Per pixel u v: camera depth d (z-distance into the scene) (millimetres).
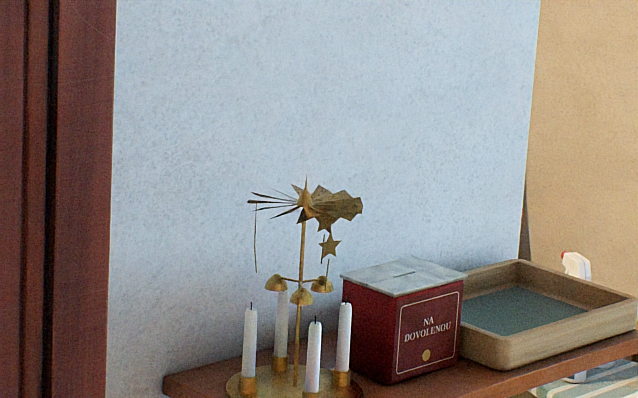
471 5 1898
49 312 1161
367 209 1857
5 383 1152
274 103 1731
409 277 1739
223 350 1758
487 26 1923
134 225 1643
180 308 1706
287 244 1787
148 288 1672
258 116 1720
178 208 1676
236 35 1678
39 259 1146
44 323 1164
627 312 1888
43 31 1108
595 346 1855
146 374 1694
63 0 1109
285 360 1715
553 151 5193
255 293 1771
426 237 1931
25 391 1166
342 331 1679
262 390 1669
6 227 1125
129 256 1647
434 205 1929
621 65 4982
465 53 1908
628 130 4996
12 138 1113
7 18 1091
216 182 1702
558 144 5176
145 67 1611
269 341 1800
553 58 5145
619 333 1888
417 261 1789
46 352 1169
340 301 1859
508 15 1943
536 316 1912
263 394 1660
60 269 1154
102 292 1183
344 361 1686
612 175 5056
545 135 5205
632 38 4943
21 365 1162
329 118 1788
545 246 5263
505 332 1858
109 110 1153
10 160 1116
